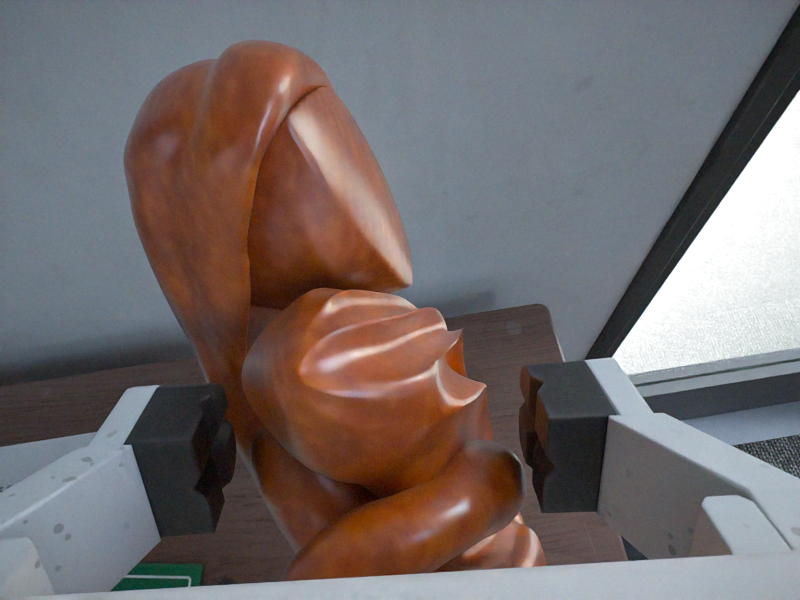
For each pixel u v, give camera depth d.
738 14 0.262
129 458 0.081
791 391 1.084
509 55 0.263
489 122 0.297
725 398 1.057
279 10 0.228
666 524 0.077
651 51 0.273
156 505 0.086
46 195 0.296
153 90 0.093
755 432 1.140
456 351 0.107
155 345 0.449
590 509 0.089
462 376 0.100
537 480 0.091
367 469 0.079
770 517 0.062
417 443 0.080
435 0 0.235
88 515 0.077
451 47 0.255
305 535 0.096
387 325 0.083
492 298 0.464
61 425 0.375
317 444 0.075
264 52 0.087
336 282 0.101
